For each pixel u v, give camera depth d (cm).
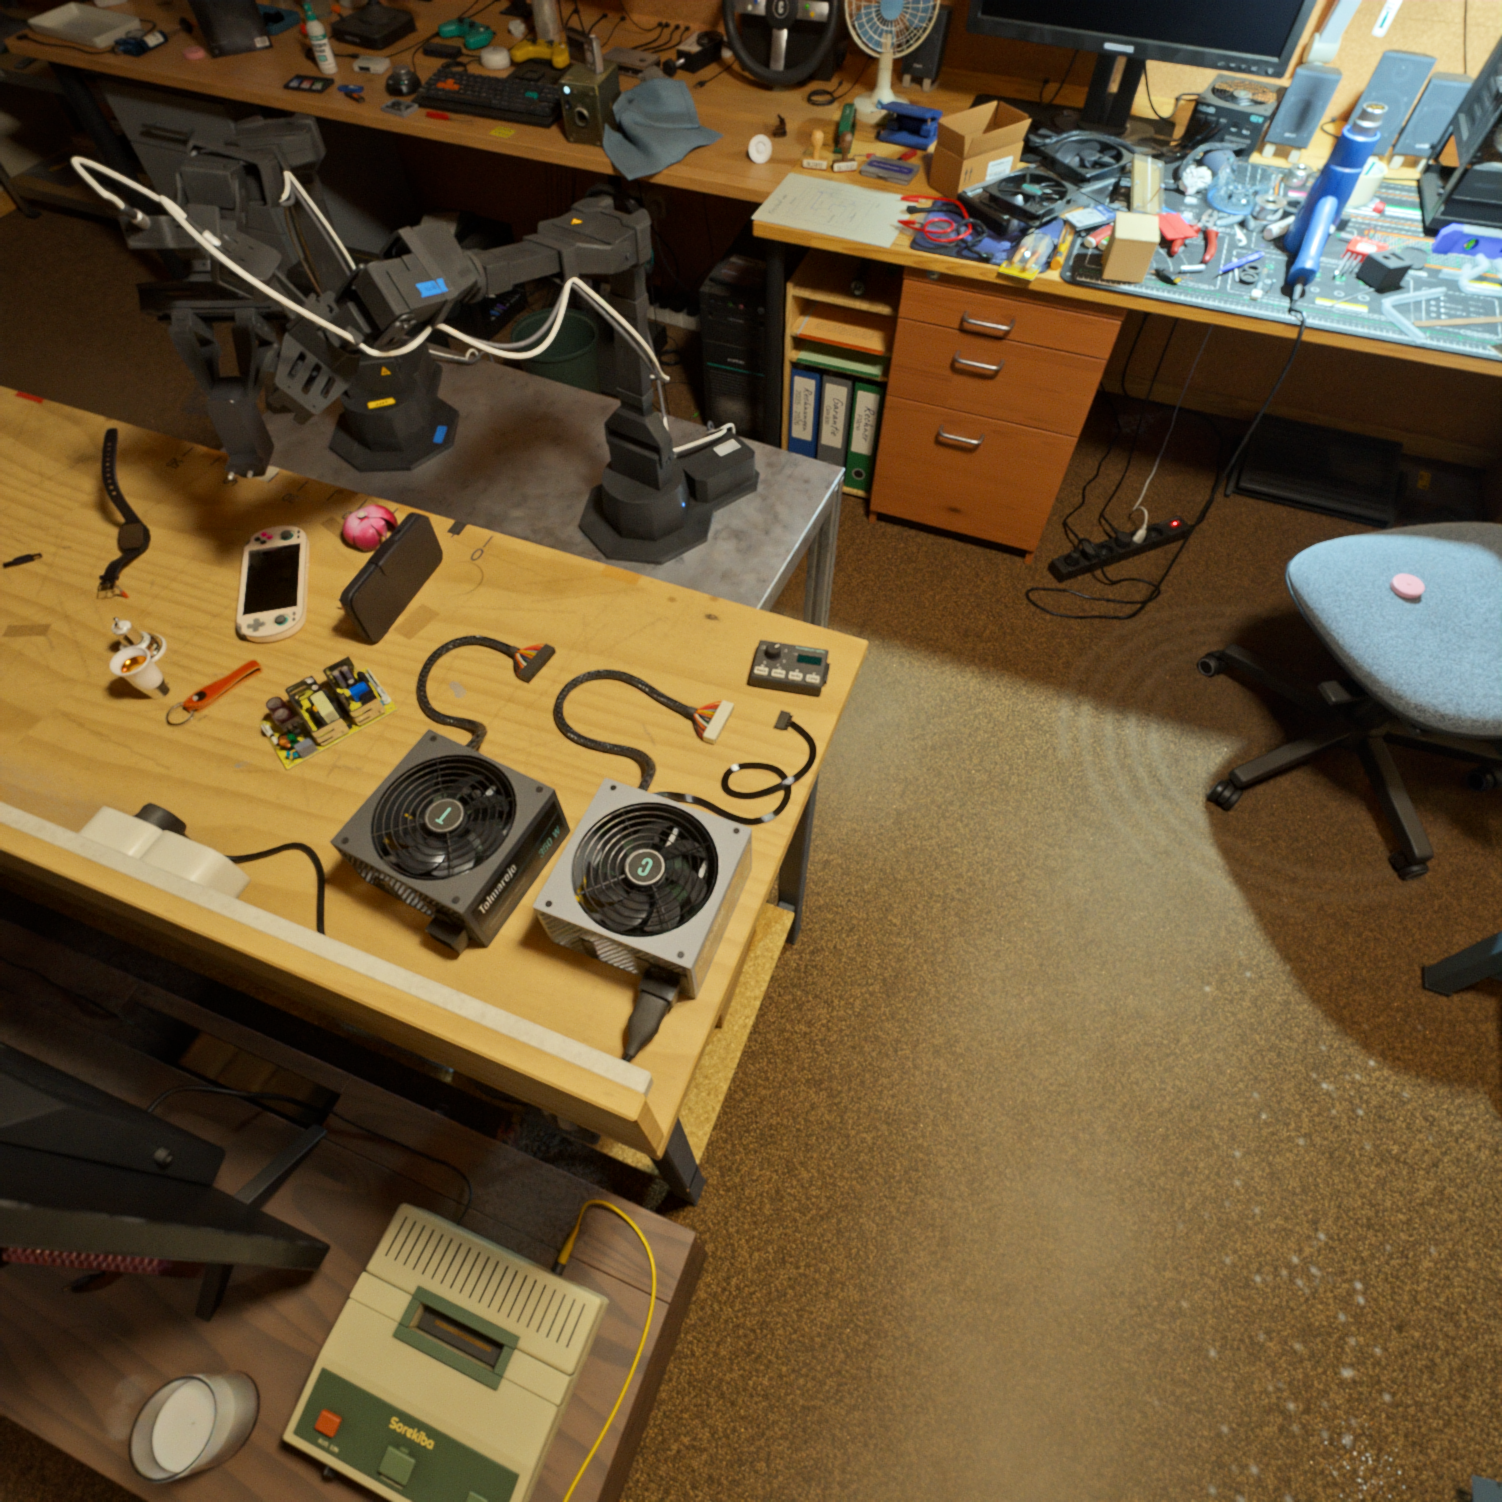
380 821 83.3
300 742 91.7
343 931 82.2
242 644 101.7
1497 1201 144.7
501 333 284.0
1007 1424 128.9
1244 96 185.3
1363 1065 156.4
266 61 220.1
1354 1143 149.4
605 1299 95.2
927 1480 125.5
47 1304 97.5
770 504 137.8
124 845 73.4
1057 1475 125.8
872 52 193.4
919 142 192.0
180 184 87.3
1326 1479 125.6
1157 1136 150.1
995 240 171.0
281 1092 115.4
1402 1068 156.1
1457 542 162.6
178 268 276.2
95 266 306.6
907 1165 147.7
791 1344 134.2
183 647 101.5
